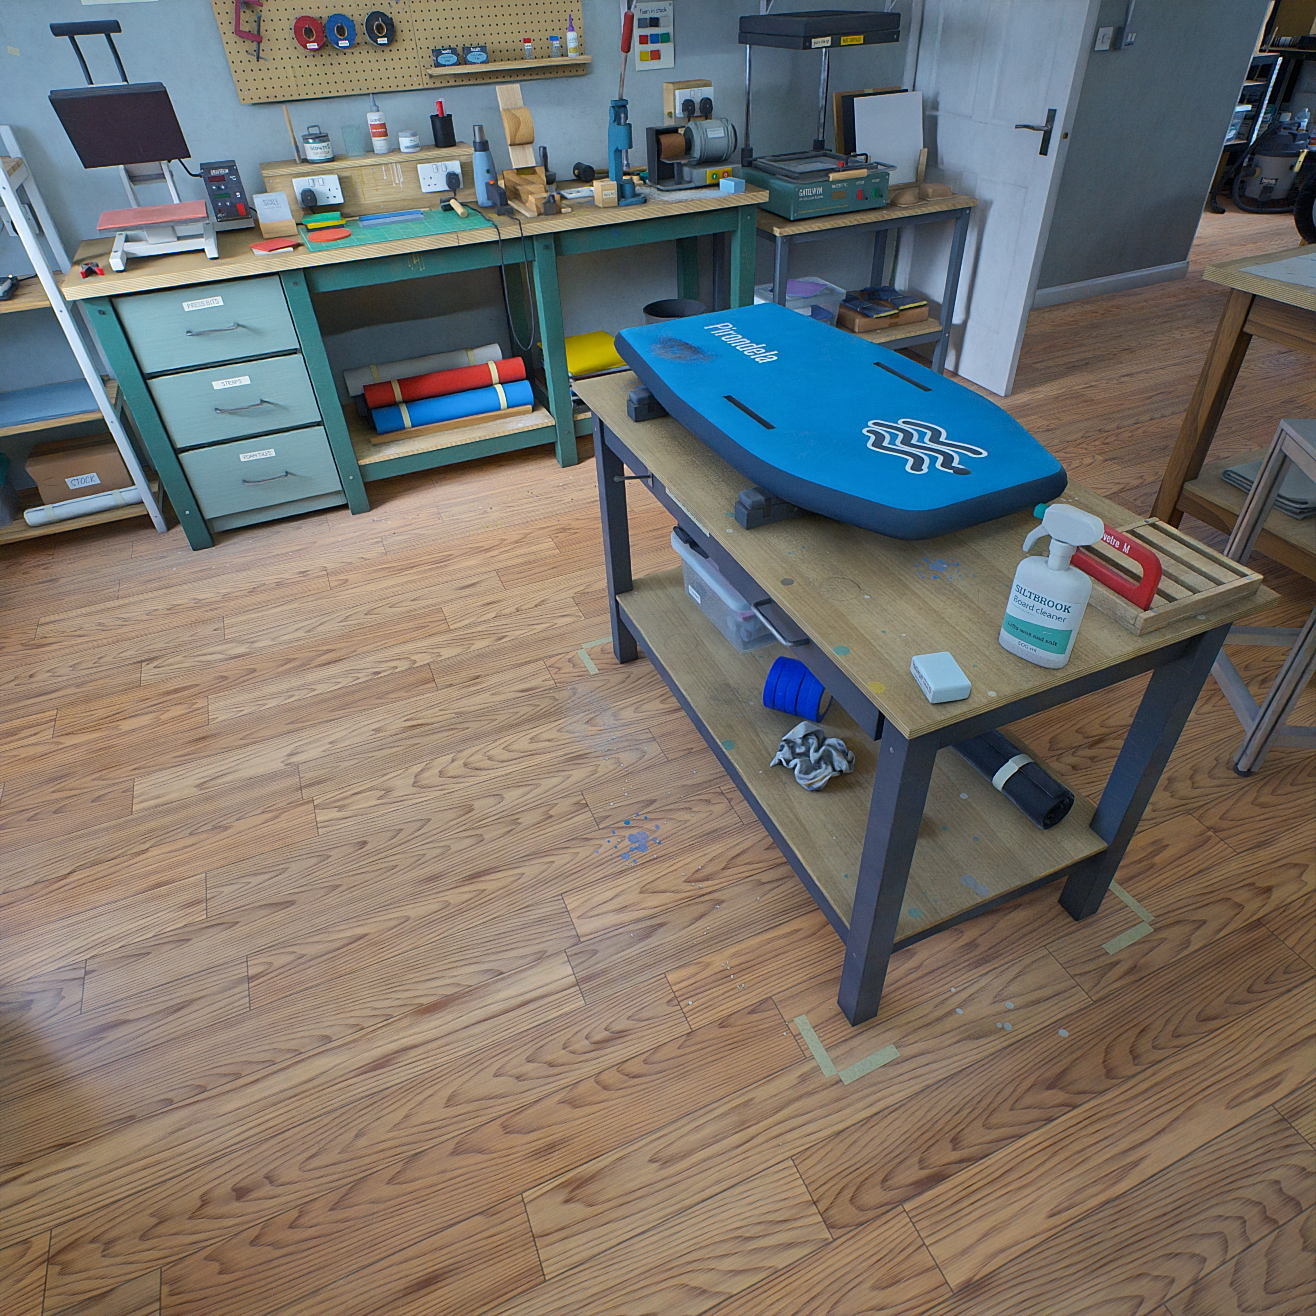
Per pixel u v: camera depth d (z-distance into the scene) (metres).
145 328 2.613
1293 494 2.504
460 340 3.609
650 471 1.790
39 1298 1.317
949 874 1.569
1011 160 3.401
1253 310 2.317
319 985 1.709
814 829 1.661
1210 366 2.458
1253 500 2.017
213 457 2.898
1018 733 2.180
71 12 2.606
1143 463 3.278
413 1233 1.365
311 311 2.758
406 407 3.211
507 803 2.063
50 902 1.890
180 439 2.826
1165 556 1.288
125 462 3.140
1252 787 2.013
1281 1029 1.566
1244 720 2.019
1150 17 4.031
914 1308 1.265
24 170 2.684
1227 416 3.570
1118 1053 1.543
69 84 2.693
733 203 3.074
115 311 2.567
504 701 2.352
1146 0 3.975
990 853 1.601
